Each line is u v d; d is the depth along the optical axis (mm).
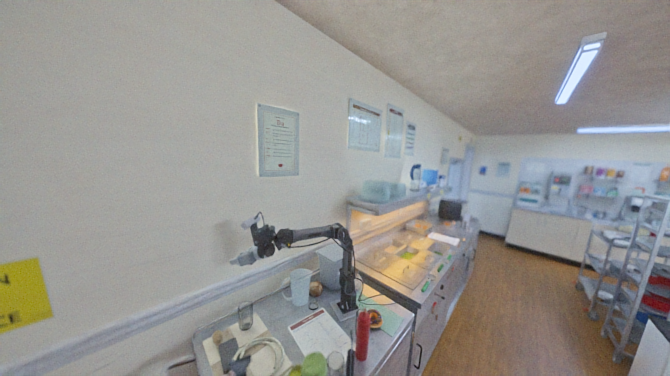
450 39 1206
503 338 2113
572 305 2694
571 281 3093
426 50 1342
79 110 604
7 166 531
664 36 1053
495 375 1735
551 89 1861
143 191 737
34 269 587
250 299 1128
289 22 1049
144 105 705
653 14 914
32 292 590
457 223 2806
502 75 1641
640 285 1740
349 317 1006
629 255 2014
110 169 669
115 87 649
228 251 998
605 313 2577
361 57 1486
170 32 724
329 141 1392
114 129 662
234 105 918
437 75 1718
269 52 997
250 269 1100
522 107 2474
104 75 629
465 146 4424
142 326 778
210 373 725
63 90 577
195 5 764
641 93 1810
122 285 733
